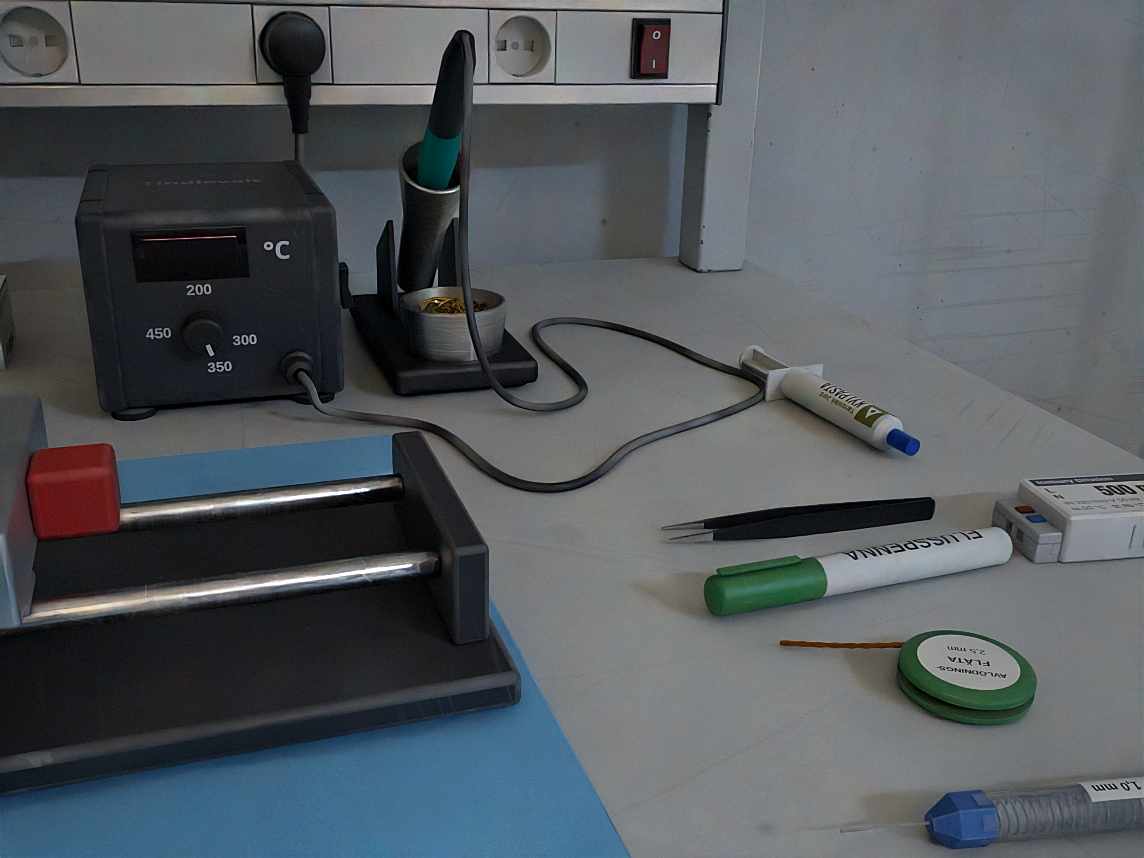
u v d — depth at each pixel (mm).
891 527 484
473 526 359
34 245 807
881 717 359
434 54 743
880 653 393
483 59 754
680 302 809
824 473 535
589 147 916
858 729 353
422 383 605
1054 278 1120
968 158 1037
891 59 976
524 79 767
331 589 352
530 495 503
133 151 806
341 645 355
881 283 1055
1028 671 366
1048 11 1009
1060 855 304
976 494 518
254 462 523
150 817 305
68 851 292
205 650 351
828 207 1008
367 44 727
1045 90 1038
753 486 519
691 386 644
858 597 428
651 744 343
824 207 1006
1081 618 419
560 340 717
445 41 742
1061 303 1135
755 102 852
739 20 825
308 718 325
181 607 337
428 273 706
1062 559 457
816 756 340
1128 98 1071
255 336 570
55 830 299
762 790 325
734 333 742
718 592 401
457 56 555
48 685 331
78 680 334
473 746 336
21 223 799
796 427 589
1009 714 355
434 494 380
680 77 803
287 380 585
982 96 1018
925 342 1097
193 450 539
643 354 695
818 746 344
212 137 820
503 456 543
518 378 622
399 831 302
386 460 530
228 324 565
